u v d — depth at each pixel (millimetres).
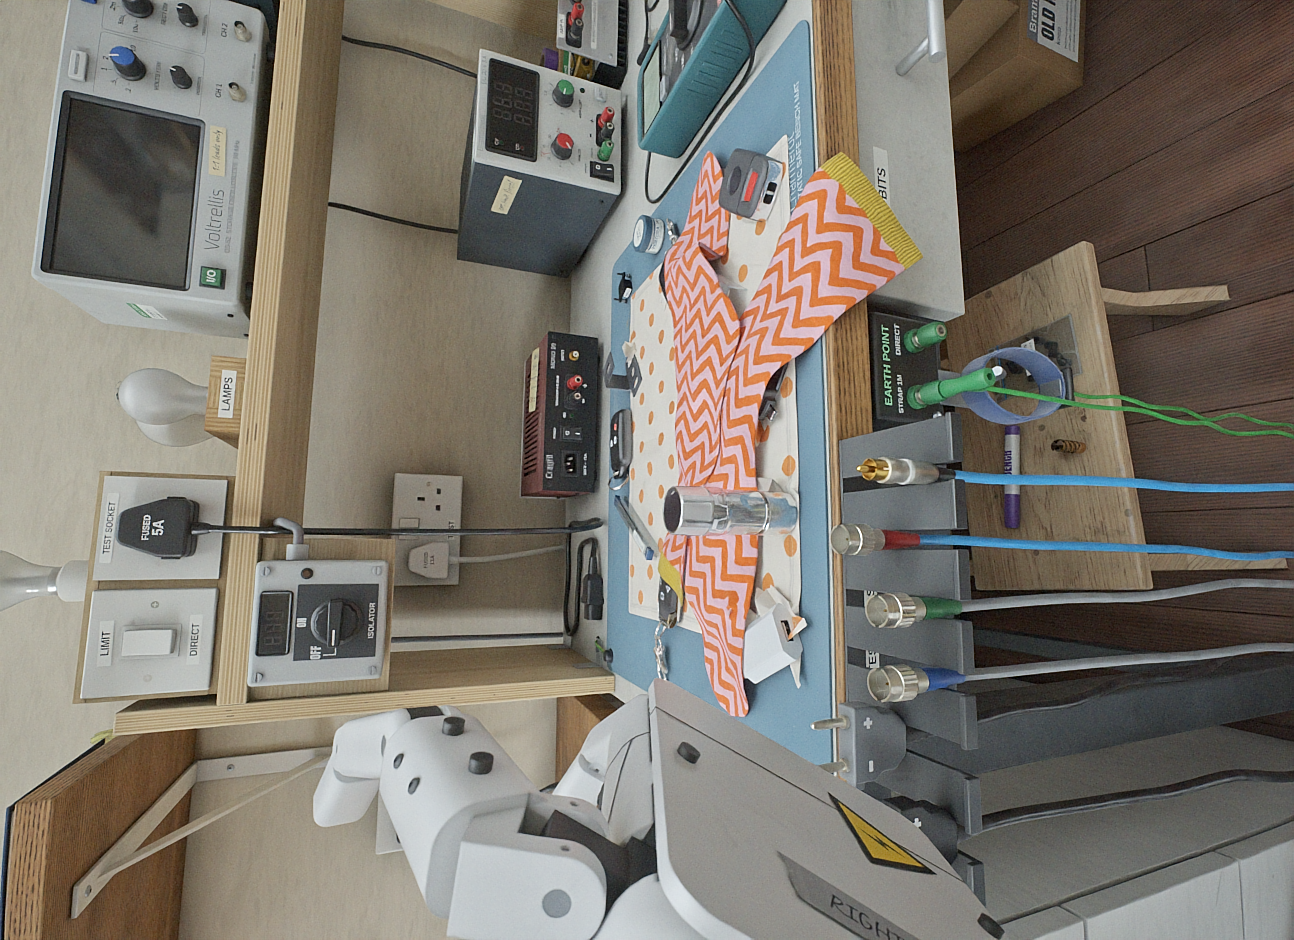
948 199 402
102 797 478
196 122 546
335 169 823
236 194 552
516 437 881
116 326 710
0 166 684
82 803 448
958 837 243
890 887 102
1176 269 792
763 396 364
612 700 895
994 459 763
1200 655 327
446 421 846
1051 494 691
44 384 679
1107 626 851
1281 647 357
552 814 89
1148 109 831
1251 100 724
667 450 523
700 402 437
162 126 538
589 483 705
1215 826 461
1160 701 459
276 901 711
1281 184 695
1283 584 368
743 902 74
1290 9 684
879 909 92
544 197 679
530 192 669
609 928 76
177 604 494
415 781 92
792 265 360
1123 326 849
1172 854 419
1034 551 707
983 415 397
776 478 368
